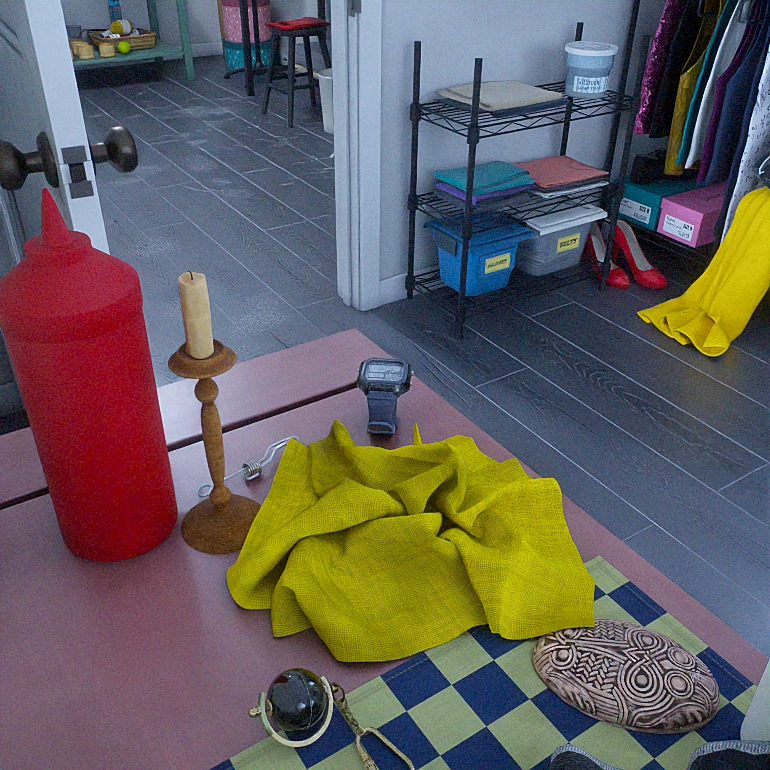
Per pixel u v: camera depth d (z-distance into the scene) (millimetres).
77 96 863
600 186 2376
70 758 412
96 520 506
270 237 2898
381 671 459
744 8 2181
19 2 824
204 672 457
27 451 624
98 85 4782
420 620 487
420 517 511
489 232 2280
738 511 1700
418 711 437
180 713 435
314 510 507
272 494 583
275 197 3240
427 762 412
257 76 5026
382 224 2333
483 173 2232
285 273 2648
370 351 756
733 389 2096
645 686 432
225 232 2932
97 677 453
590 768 393
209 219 3035
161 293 2517
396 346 2260
